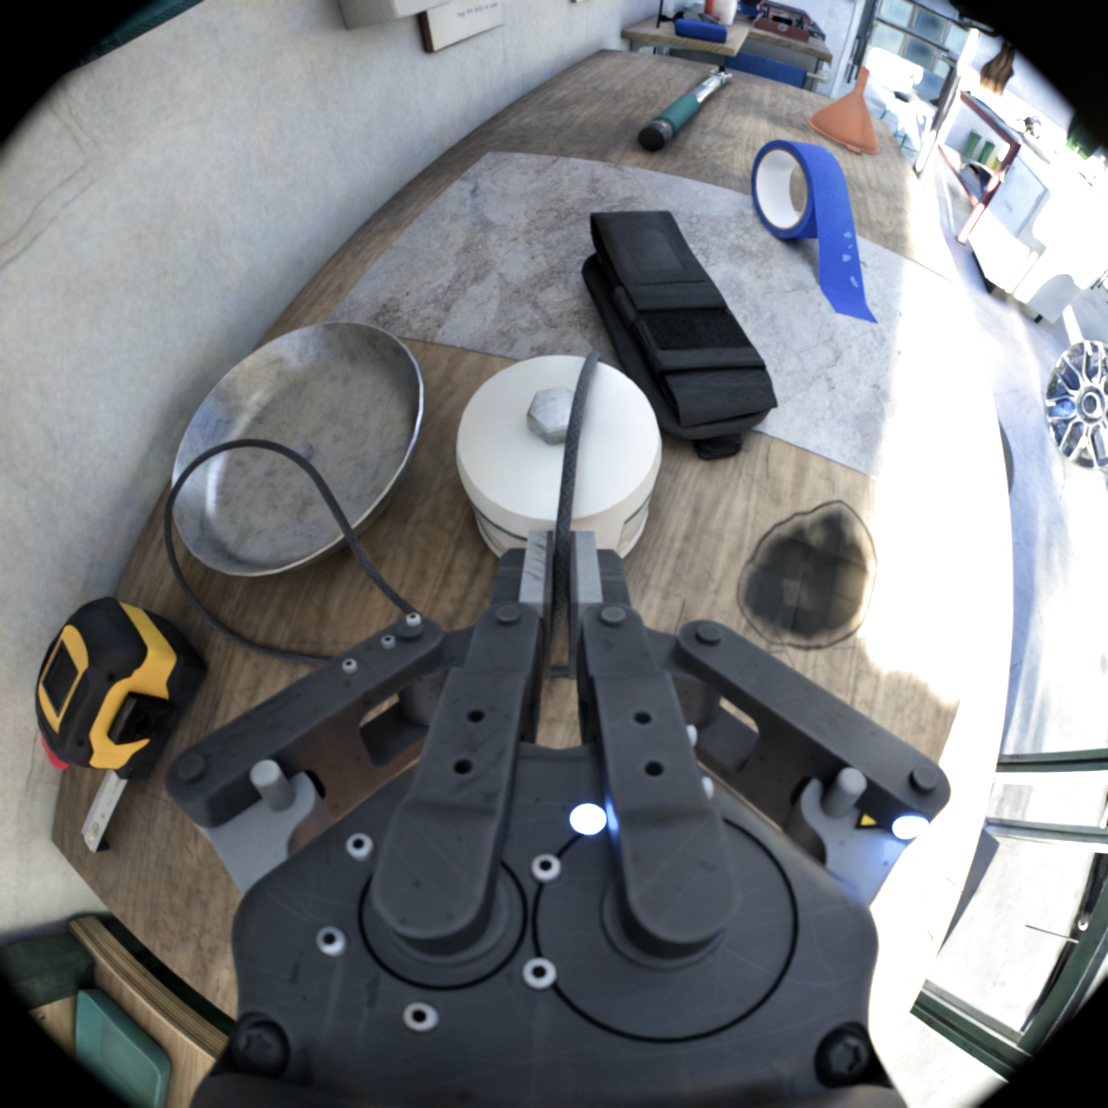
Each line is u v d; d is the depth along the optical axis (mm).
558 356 170
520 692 70
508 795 57
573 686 189
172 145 131
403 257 281
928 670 181
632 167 316
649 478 156
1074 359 1025
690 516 210
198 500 202
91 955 147
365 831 54
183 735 184
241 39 117
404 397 221
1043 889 714
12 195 68
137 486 212
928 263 281
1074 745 856
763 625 193
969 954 698
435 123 311
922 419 224
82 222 111
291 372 232
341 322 215
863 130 341
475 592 203
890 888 149
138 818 169
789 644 189
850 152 357
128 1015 133
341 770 75
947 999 452
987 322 1429
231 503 214
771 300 255
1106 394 891
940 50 2499
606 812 58
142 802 172
